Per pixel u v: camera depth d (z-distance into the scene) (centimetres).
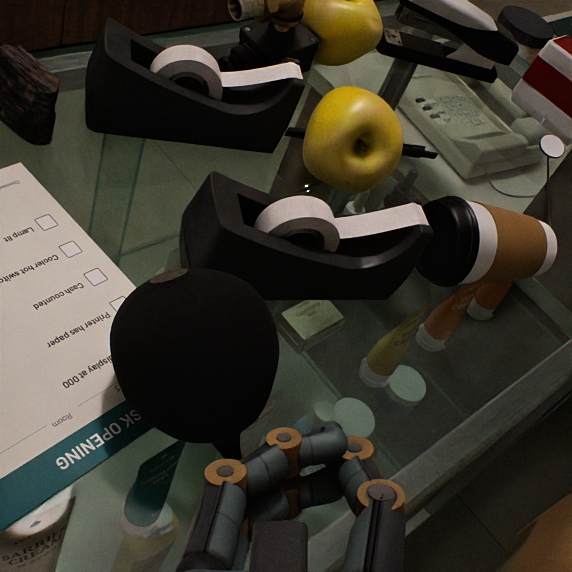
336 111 53.2
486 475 168.5
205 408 34.5
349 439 28.2
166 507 68.1
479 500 163.4
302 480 27.7
